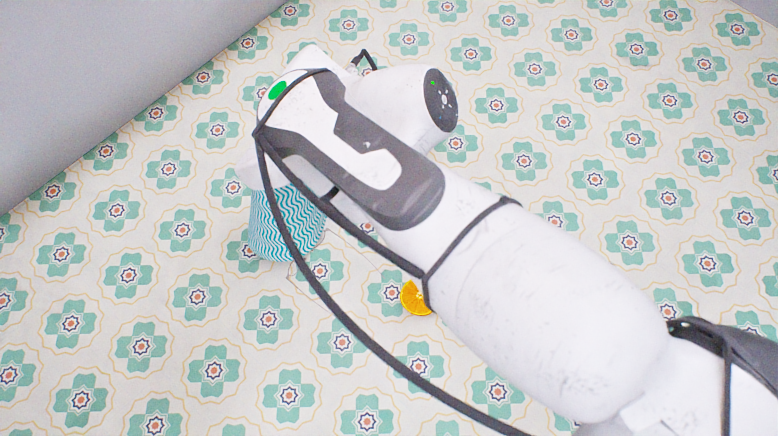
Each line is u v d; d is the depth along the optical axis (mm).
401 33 1341
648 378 352
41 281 1128
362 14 1365
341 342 1069
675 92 1262
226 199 1187
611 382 342
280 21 1362
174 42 1215
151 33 1158
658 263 1115
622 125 1234
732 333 387
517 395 1027
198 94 1288
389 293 1103
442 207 430
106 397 1041
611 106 1253
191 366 1059
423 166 440
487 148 1220
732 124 1229
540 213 1160
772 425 352
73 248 1153
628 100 1257
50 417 1030
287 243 467
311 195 484
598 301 349
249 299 1105
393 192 438
